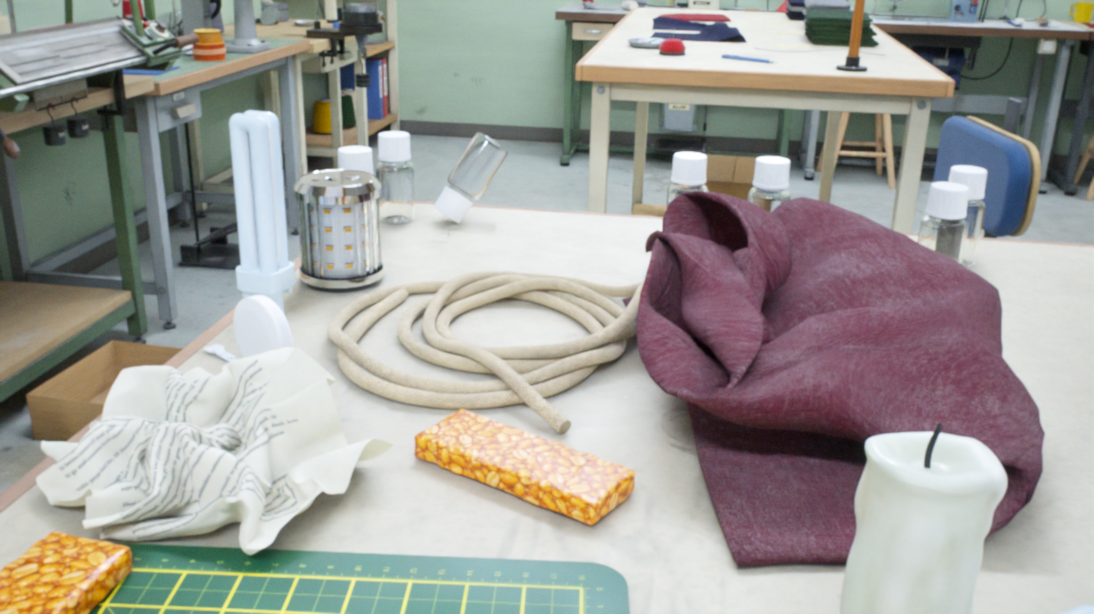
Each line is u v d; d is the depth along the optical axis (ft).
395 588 1.496
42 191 10.794
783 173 2.970
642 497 1.764
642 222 3.361
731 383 1.751
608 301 2.562
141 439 1.711
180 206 13.291
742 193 10.866
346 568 1.539
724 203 2.371
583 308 2.561
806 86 7.236
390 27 18.516
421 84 18.996
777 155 17.537
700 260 2.212
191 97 10.139
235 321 2.163
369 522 1.674
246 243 2.372
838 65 7.489
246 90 15.379
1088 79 15.540
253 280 2.377
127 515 1.565
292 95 12.597
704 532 1.667
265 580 1.507
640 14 11.419
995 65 17.302
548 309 2.599
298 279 2.769
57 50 7.159
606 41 8.848
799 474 1.794
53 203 10.994
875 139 18.030
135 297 9.573
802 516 1.672
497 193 15.383
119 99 8.459
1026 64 17.219
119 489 1.601
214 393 1.879
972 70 17.387
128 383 1.928
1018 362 2.346
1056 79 15.618
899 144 17.994
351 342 2.216
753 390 1.746
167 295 10.001
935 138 17.862
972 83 17.458
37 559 1.459
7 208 9.956
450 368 2.248
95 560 1.462
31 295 9.373
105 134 9.054
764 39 9.276
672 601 1.497
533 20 18.273
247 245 2.374
